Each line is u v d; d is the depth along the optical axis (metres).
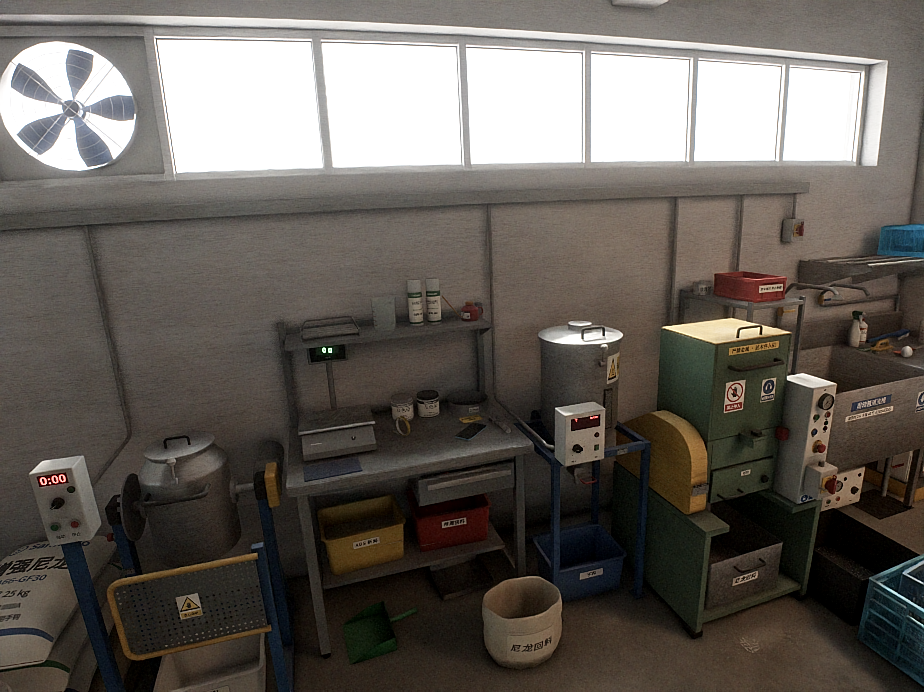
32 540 2.222
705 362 2.025
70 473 1.482
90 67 2.008
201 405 2.311
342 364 2.459
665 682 1.933
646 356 2.965
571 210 2.626
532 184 2.534
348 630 2.269
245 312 2.279
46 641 1.635
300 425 2.171
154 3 1.925
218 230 2.173
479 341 2.590
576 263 2.701
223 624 1.710
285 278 2.297
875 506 2.945
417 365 2.570
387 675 2.033
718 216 2.897
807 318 3.276
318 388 2.451
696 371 2.080
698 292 2.825
